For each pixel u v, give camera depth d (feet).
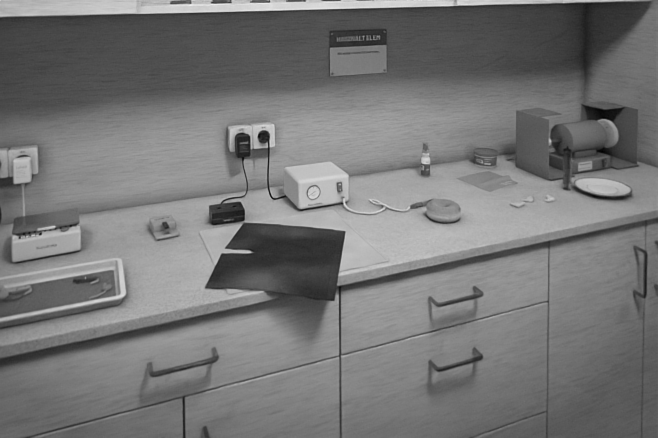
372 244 4.675
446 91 6.775
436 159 6.766
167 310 3.750
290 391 4.137
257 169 5.976
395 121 6.544
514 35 7.098
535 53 7.229
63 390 3.580
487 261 4.721
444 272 4.573
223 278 4.123
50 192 5.269
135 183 5.538
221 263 4.347
